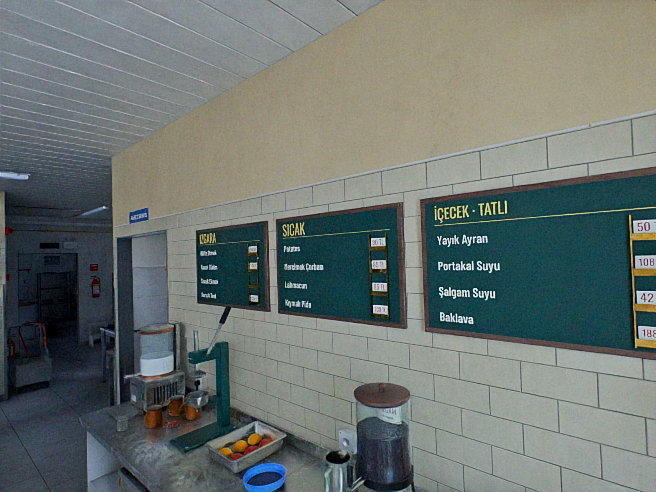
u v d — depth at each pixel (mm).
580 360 1064
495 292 1199
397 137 1466
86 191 5296
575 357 1072
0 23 1574
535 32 1137
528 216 1133
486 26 1235
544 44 1121
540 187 1111
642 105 971
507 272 1175
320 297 1721
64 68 1951
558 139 1098
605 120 1020
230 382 2261
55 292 11850
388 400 1206
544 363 1126
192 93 2290
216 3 1491
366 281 1544
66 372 6260
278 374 1959
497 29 1212
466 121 1282
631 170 970
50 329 9329
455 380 1313
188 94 2302
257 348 2079
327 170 1717
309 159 1796
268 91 2002
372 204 1548
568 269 1064
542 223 1108
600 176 1014
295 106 1860
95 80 2089
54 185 4829
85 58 1870
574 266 1055
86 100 2342
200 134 2485
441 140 1343
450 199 1299
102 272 8625
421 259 1399
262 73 2036
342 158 1656
